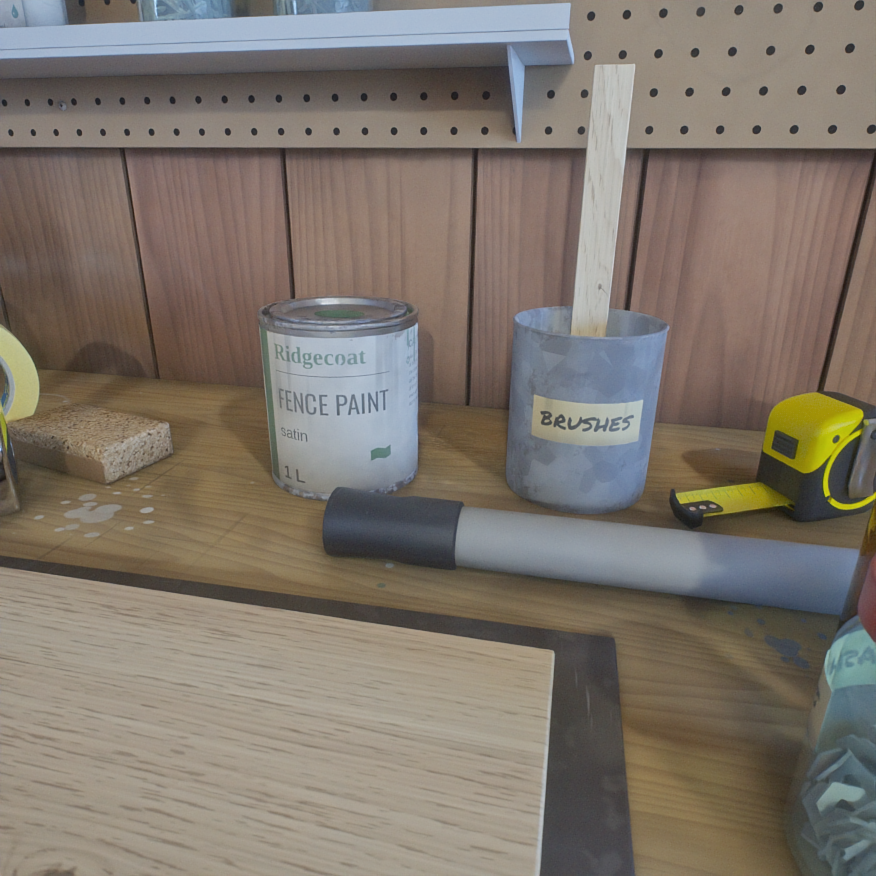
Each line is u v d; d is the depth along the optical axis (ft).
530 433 1.410
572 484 1.392
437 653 0.887
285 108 1.806
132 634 0.917
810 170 1.649
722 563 1.059
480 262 1.921
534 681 0.839
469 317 2.004
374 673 0.850
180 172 2.036
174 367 2.301
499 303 1.951
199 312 2.199
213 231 2.081
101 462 1.496
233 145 1.878
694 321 1.844
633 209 1.774
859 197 1.646
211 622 0.943
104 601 0.987
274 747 0.738
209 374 2.278
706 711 0.894
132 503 1.441
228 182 2.011
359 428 1.403
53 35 1.569
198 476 1.573
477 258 1.918
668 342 1.881
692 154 1.696
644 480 1.474
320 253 2.026
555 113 1.656
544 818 0.728
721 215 1.732
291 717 0.779
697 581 1.069
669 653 1.003
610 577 1.104
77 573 1.164
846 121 1.522
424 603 1.114
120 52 1.546
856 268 1.704
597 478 1.382
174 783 0.693
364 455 1.430
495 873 0.607
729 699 0.915
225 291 2.148
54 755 0.725
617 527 1.122
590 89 1.619
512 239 1.876
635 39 1.560
